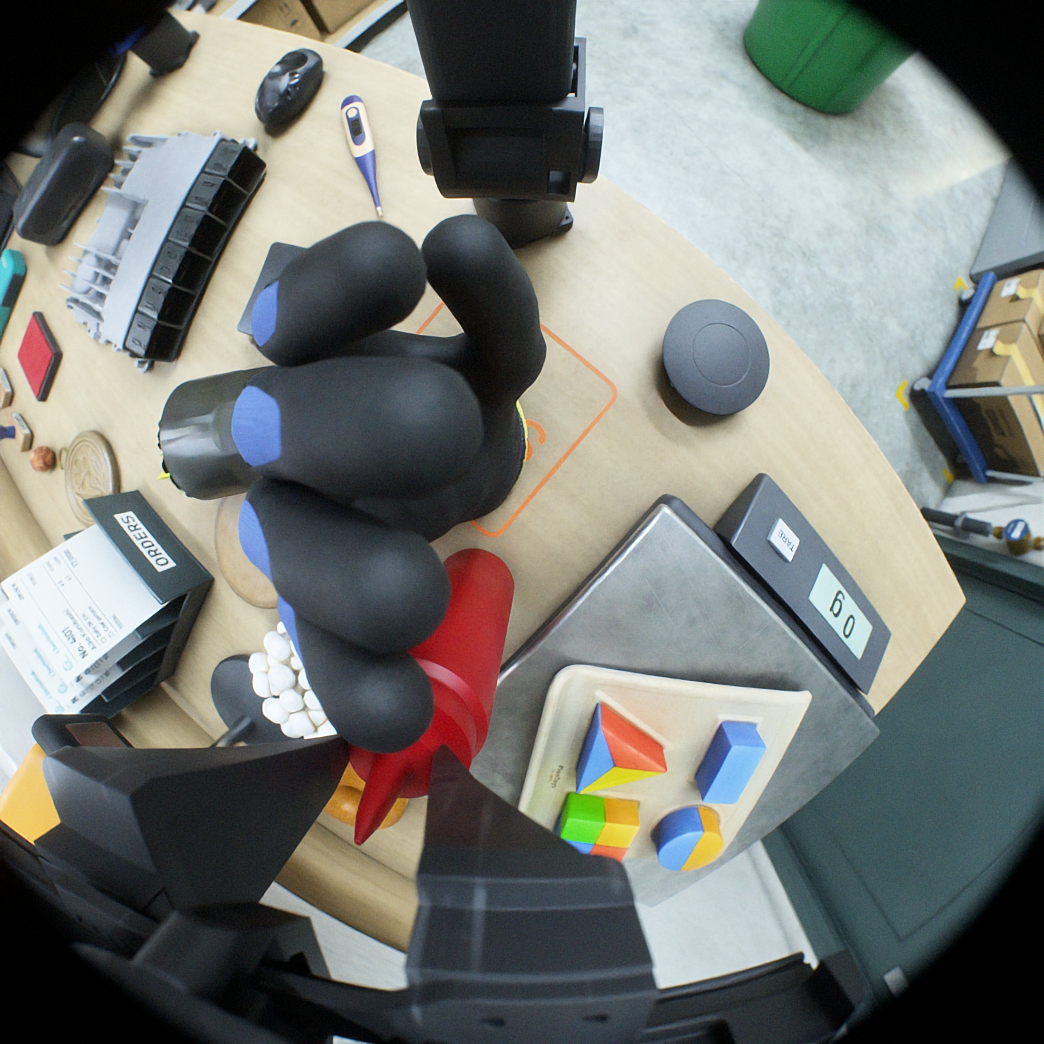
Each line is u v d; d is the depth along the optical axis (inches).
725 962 18.50
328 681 2.62
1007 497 31.38
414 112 9.12
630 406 10.36
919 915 16.59
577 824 9.02
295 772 3.37
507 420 7.29
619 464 10.64
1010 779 17.64
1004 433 28.99
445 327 10.33
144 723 11.62
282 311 2.58
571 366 10.30
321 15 27.89
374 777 4.10
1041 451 26.00
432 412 1.98
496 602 8.56
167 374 11.08
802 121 34.52
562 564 11.20
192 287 10.21
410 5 2.64
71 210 9.47
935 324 37.92
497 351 4.75
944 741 26.61
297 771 3.40
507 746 10.24
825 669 9.33
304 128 9.32
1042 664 20.42
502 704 10.00
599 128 5.03
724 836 9.60
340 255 2.07
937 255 35.74
